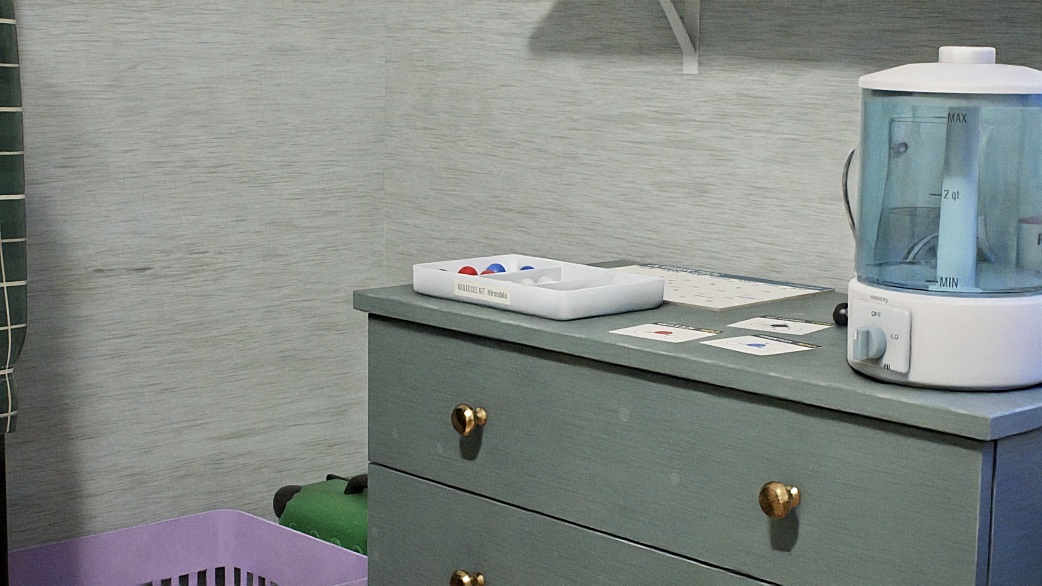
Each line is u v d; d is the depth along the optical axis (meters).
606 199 2.460
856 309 1.645
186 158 2.561
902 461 1.595
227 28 2.580
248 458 2.694
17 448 2.442
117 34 2.466
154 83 2.513
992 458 1.548
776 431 1.695
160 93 2.521
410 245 2.769
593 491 1.879
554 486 1.921
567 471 1.904
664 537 1.812
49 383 2.461
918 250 1.757
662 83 2.368
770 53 2.235
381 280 2.820
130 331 2.535
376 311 2.092
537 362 1.922
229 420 2.663
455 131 2.670
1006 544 1.576
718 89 2.300
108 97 2.468
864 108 1.659
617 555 1.862
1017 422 1.541
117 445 2.543
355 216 2.772
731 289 2.148
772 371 1.684
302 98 2.680
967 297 1.592
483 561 2.015
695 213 2.347
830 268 2.199
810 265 2.220
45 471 2.474
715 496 1.758
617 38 2.418
